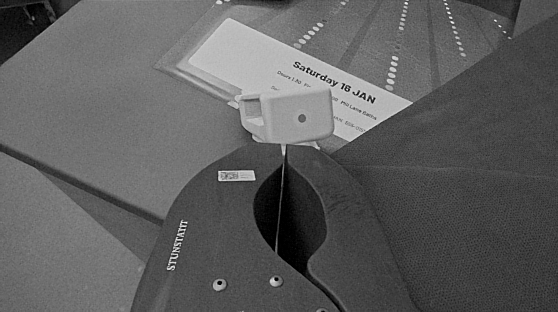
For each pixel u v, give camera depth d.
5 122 0.270
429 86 0.346
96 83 0.297
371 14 0.387
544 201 0.283
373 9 0.391
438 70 0.358
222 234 0.093
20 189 1.093
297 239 0.137
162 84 0.306
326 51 0.351
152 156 0.272
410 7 0.401
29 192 1.092
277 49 0.344
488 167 0.306
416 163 0.299
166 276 0.080
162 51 0.324
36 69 0.296
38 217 1.060
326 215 0.103
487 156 0.311
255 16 0.362
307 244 0.127
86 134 0.274
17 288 0.965
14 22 1.400
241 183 0.114
